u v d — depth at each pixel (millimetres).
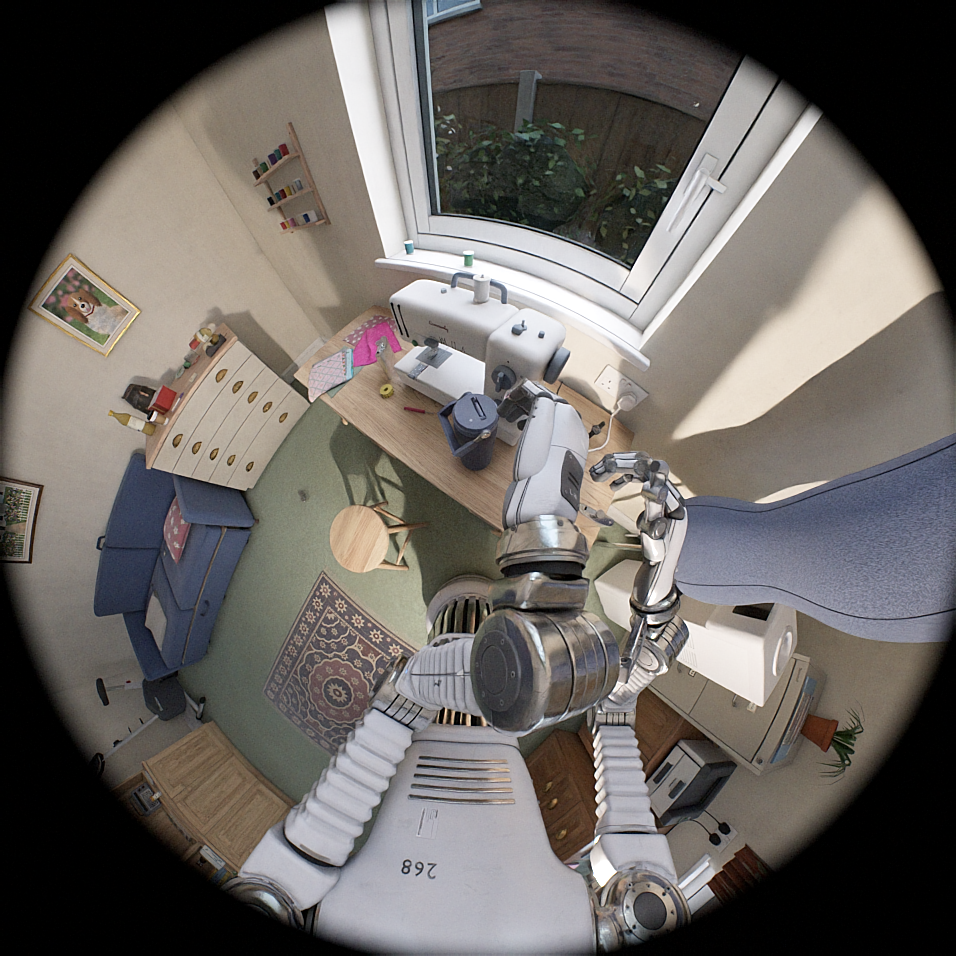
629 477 222
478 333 286
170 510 536
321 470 1228
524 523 120
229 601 857
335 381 548
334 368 562
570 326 432
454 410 305
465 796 95
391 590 1060
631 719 185
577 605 105
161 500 530
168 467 450
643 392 446
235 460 891
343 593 1020
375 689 170
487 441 342
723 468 416
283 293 884
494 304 293
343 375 555
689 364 307
